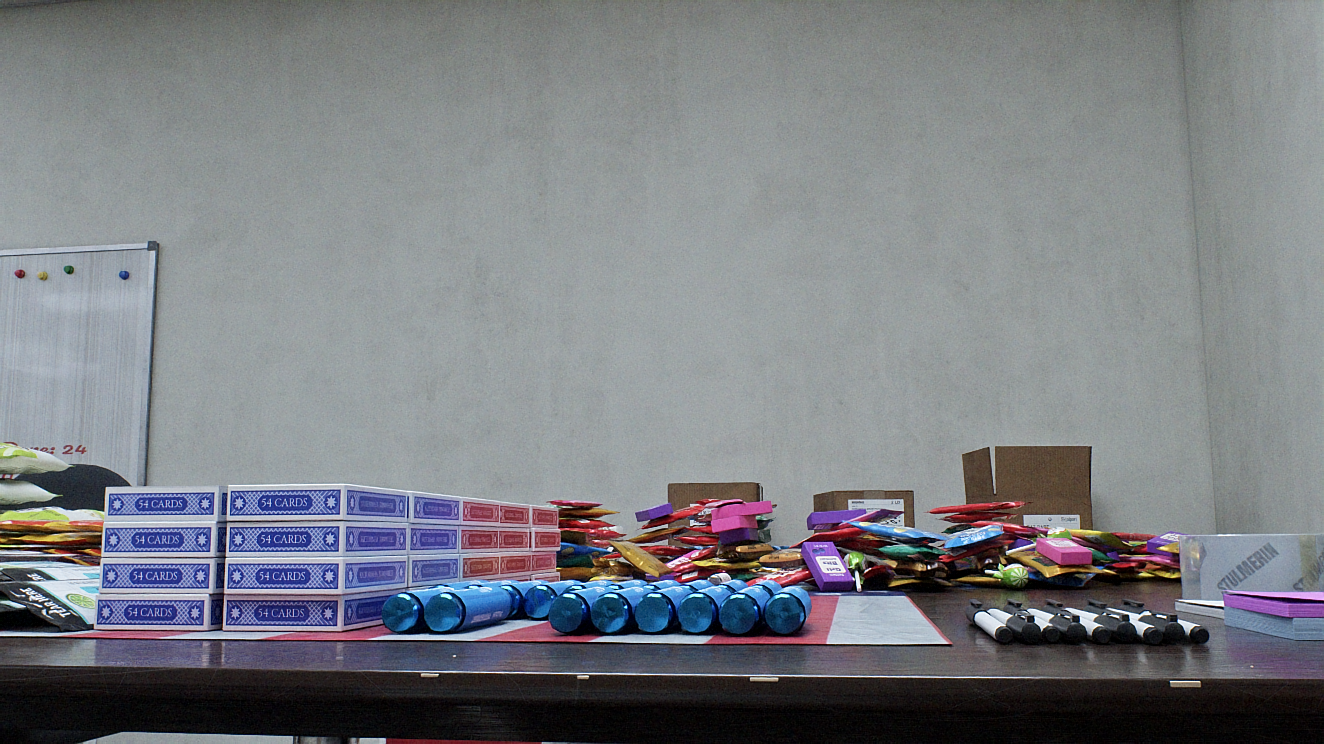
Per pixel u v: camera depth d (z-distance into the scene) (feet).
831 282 10.990
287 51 12.193
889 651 1.647
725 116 11.366
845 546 3.824
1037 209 10.786
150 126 12.325
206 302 11.951
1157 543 4.248
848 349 10.882
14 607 2.162
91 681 1.490
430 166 11.771
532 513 3.256
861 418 10.779
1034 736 1.401
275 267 11.885
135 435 11.819
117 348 11.980
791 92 11.296
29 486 6.318
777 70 11.347
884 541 3.697
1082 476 9.477
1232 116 9.432
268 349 11.776
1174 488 10.278
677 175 11.361
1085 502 9.462
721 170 11.299
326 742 3.919
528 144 11.641
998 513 4.578
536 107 11.680
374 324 11.637
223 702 1.473
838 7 11.338
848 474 10.729
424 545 2.426
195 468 11.726
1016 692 1.318
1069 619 1.770
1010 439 10.549
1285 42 8.245
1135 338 10.499
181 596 2.067
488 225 11.591
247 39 12.285
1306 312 8.020
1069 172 10.786
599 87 11.606
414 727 1.527
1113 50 10.873
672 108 11.460
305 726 1.556
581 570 3.699
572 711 1.415
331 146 11.969
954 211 10.901
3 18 12.791
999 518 4.590
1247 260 9.183
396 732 1.556
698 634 1.922
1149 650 1.625
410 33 12.003
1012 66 10.999
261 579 2.047
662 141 11.430
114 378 11.940
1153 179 10.661
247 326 11.845
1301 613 1.761
